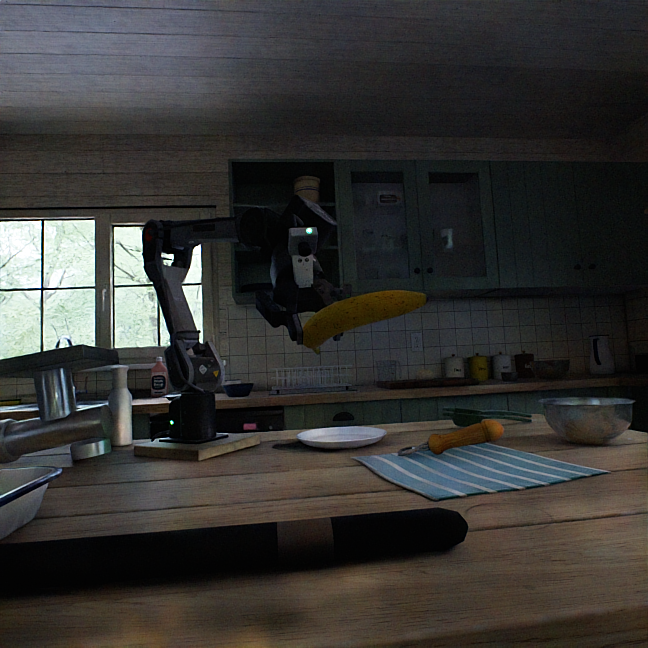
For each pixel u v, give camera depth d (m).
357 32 1.962
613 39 2.072
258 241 0.701
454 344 2.805
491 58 2.174
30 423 0.761
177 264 0.910
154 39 1.942
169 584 0.303
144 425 2.010
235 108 2.495
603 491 0.458
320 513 0.435
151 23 1.851
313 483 0.549
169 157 2.718
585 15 1.916
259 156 2.781
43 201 2.613
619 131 2.953
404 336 2.773
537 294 2.860
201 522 0.425
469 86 2.393
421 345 2.775
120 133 2.691
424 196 2.534
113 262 2.674
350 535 0.319
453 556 0.325
